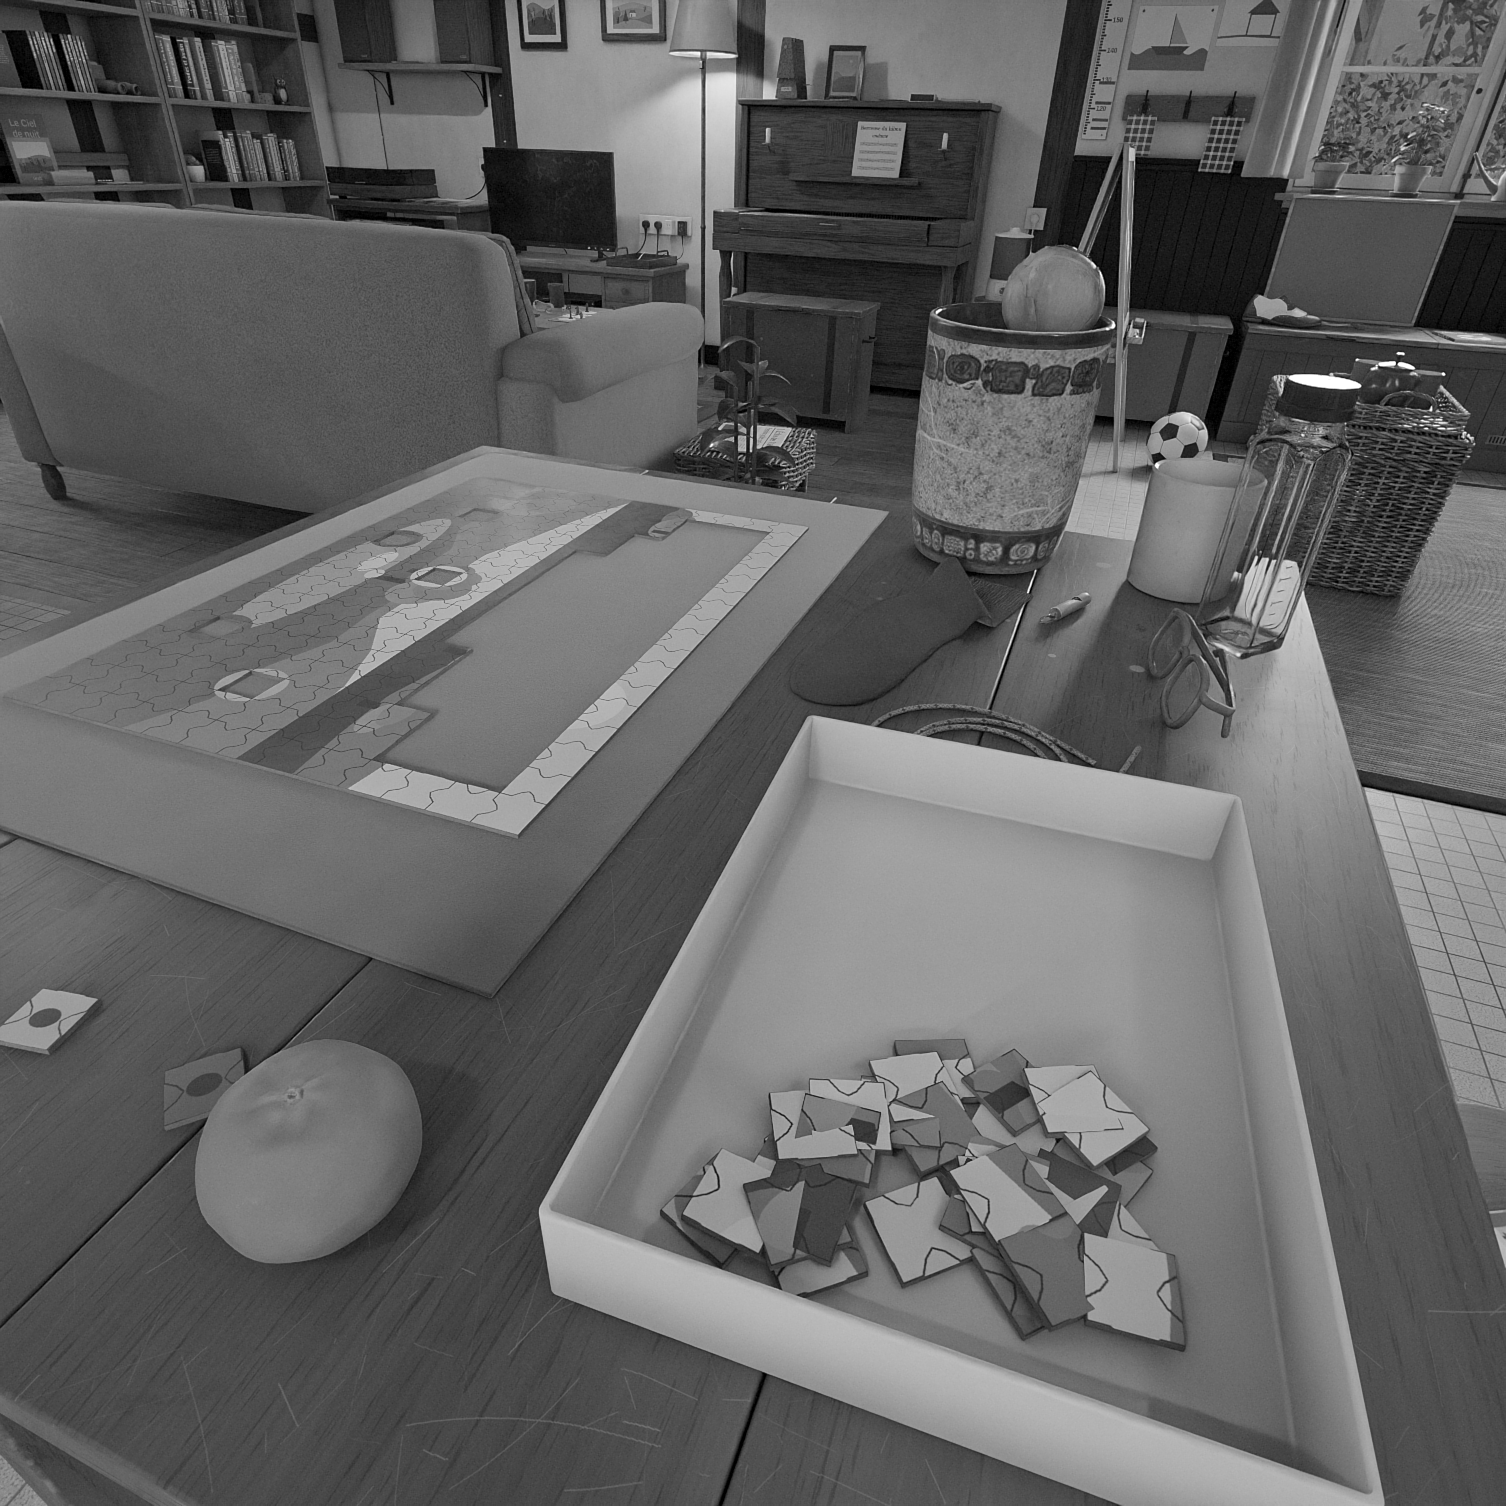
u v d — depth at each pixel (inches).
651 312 101.11
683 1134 12.78
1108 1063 14.00
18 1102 13.06
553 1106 13.27
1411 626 96.96
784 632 26.24
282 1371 10.33
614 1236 10.03
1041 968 15.60
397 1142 11.16
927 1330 10.74
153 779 19.42
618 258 180.40
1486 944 57.57
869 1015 14.64
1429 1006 53.15
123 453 106.34
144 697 21.99
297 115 188.94
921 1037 14.30
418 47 192.73
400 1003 14.76
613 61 180.94
